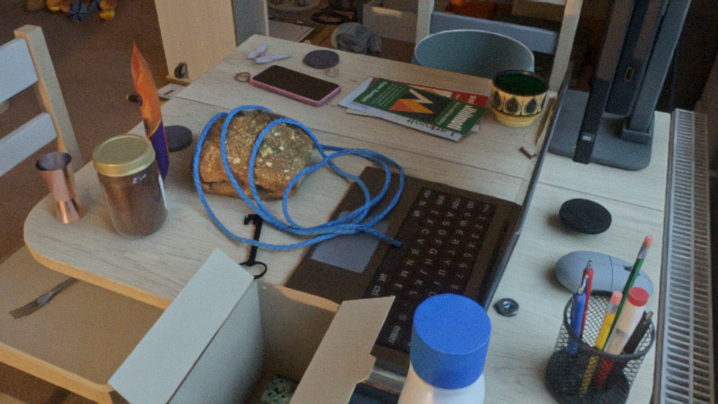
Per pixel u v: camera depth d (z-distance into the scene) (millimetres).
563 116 1049
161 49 2957
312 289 745
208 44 2537
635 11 734
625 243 828
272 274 781
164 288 762
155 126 851
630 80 779
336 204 887
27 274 1194
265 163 860
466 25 1636
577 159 780
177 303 572
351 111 1074
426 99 1103
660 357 830
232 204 885
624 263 753
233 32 2455
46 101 1237
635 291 573
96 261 796
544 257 807
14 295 1153
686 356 861
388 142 1008
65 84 2690
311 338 663
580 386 630
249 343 661
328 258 785
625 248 821
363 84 1145
